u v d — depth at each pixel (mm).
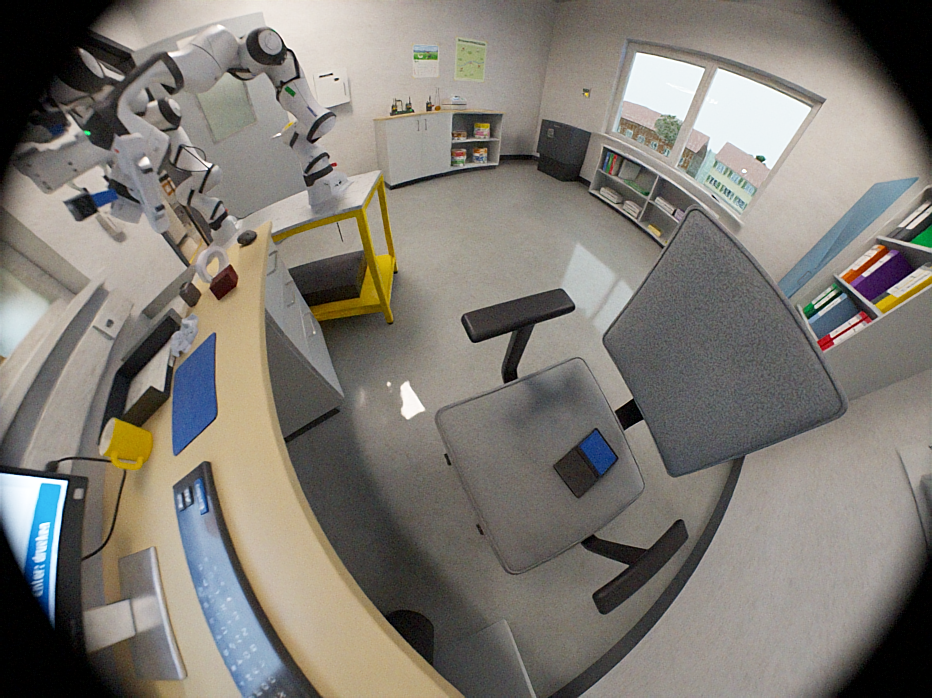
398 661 101
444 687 85
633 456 522
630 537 718
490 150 2384
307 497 759
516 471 504
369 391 1052
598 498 457
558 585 626
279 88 239
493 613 557
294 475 237
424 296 1339
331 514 742
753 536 335
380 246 1570
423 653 300
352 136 1547
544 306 464
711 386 284
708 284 258
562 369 639
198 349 284
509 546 409
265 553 148
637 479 483
